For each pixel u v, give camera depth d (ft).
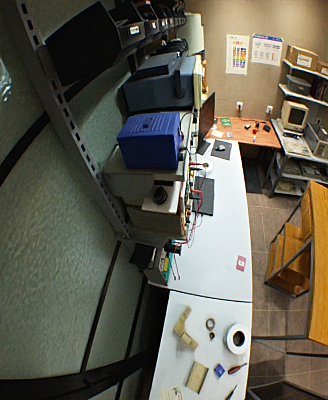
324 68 2.903
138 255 2.434
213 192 4.455
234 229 3.782
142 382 3.913
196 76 1.582
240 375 2.070
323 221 2.341
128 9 0.834
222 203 4.278
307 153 4.330
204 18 4.231
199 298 3.129
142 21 0.889
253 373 3.289
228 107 6.469
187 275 3.468
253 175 7.435
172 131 1.151
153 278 3.201
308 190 3.046
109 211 1.916
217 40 4.665
